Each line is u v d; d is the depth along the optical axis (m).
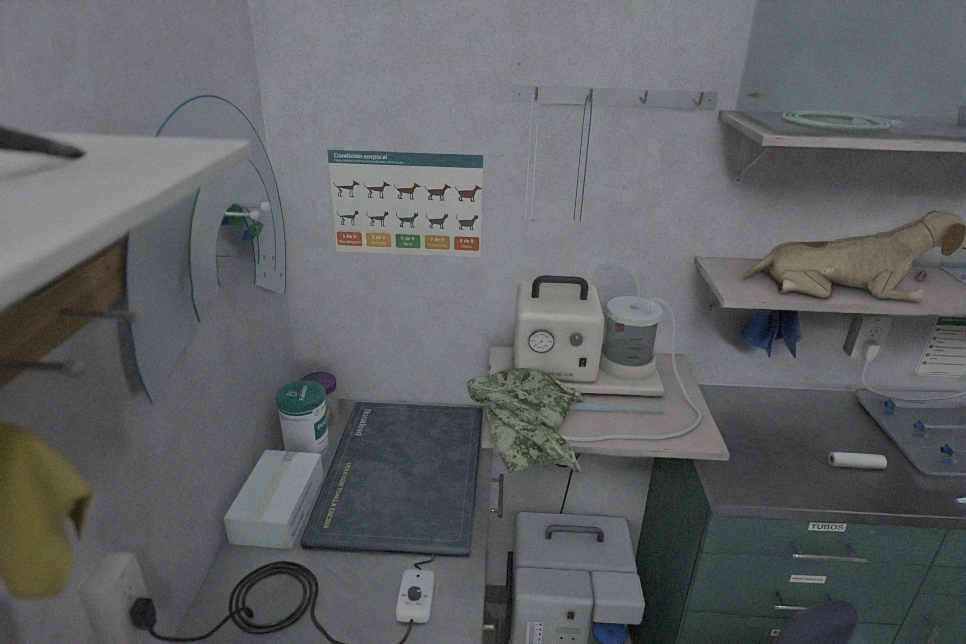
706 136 1.396
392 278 1.593
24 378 0.746
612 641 1.630
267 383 1.522
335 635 1.113
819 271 1.309
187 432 1.142
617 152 1.422
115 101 0.894
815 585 1.390
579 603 1.546
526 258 1.550
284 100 1.407
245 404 1.396
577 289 1.481
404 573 1.203
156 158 0.625
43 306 0.747
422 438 1.585
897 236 1.295
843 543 1.329
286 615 1.146
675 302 1.584
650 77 1.347
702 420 1.370
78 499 0.629
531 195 1.477
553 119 1.396
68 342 0.819
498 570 2.050
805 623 1.069
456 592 1.199
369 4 1.310
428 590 1.169
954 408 1.607
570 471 1.781
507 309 1.616
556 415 1.336
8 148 0.528
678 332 1.622
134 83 0.937
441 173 1.462
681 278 1.553
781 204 1.457
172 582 1.112
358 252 1.565
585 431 1.325
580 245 1.527
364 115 1.413
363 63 1.363
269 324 1.518
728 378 1.677
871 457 1.379
